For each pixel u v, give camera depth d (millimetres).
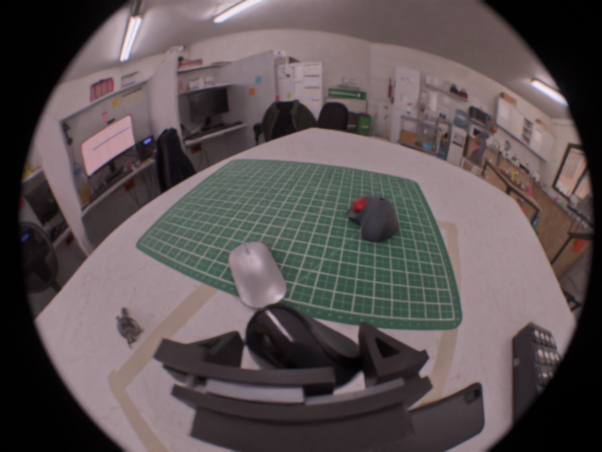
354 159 609
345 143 771
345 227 330
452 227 337
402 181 489
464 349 141
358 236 312
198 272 248
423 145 2018
